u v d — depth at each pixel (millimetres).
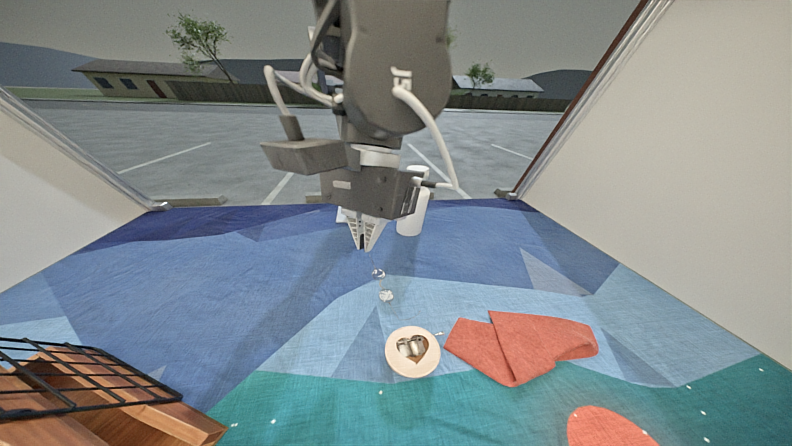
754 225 299
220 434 208
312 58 124
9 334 291
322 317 328
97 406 164
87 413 218
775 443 221
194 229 523
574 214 560
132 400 203
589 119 499
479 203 708
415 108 103
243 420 223
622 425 229
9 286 357
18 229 372
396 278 404
